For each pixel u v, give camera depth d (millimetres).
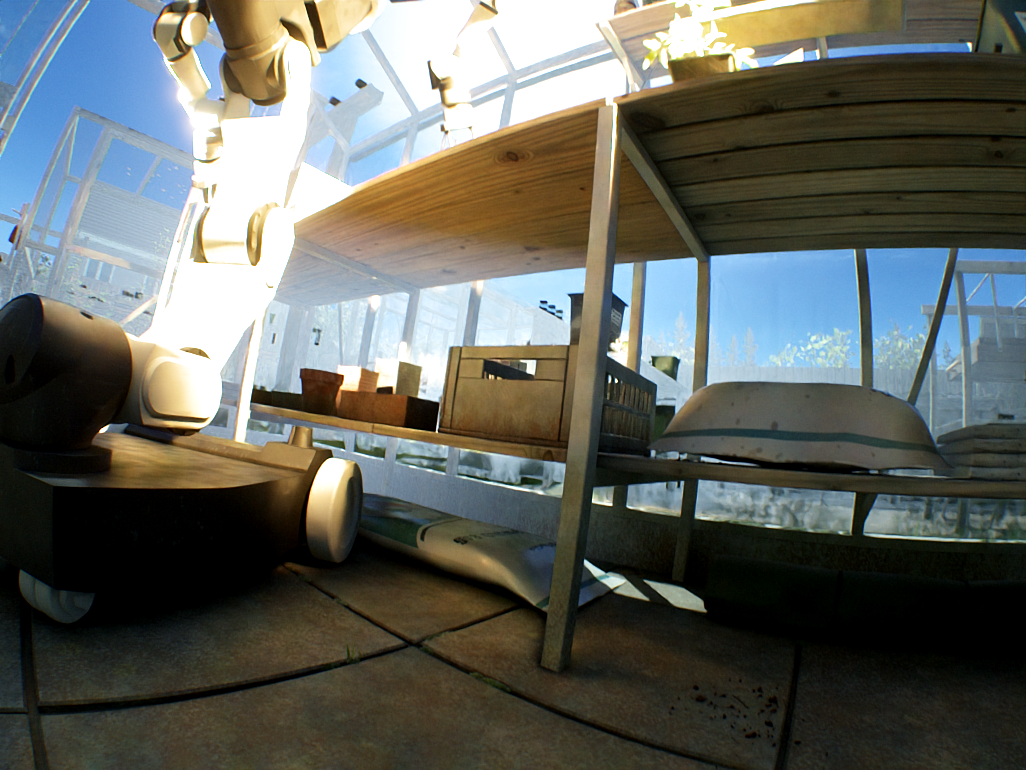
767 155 659
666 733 373
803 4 673
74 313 381
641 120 641
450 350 902
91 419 396
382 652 502
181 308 657
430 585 786
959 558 669
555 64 1531
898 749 279
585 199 914
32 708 177
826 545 845
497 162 813
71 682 228
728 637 636
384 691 406
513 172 843
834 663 506
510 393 810
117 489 355
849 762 282
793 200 769
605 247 578
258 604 543
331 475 774
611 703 435
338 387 1143
